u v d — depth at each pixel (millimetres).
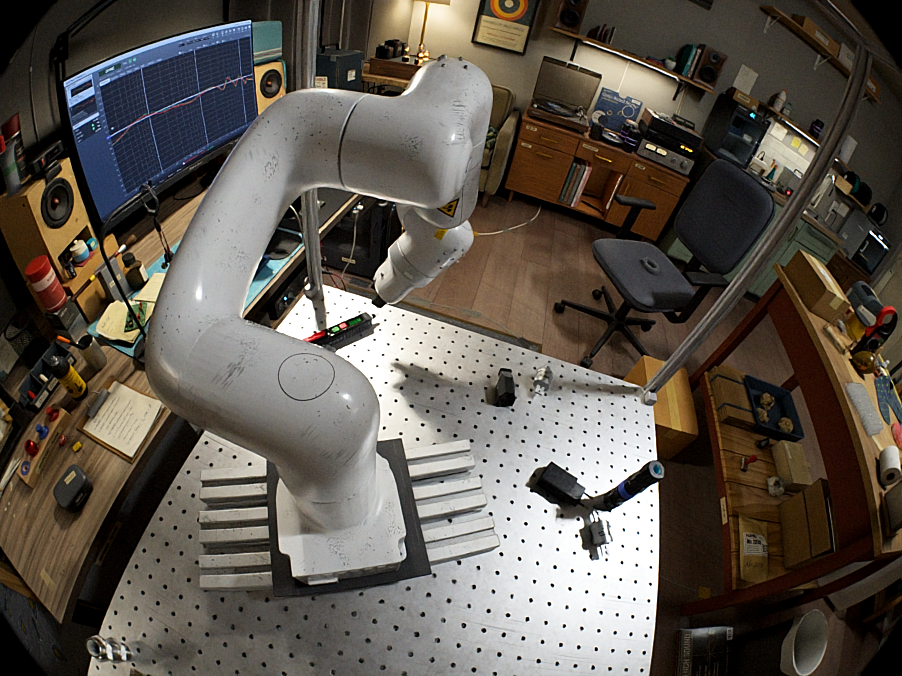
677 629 1016
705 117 2173
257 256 265
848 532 556
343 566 311
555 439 582
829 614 983
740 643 930
